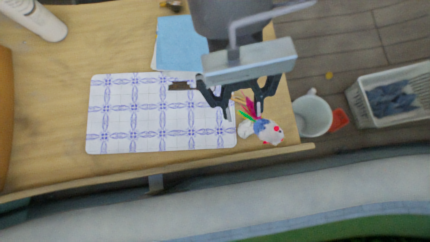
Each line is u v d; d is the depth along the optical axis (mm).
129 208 270
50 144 523
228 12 224
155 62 554
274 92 356
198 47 559
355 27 1562
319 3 1603
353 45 1532
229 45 195
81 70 563
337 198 271
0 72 537
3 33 581
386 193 273
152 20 594
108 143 519
